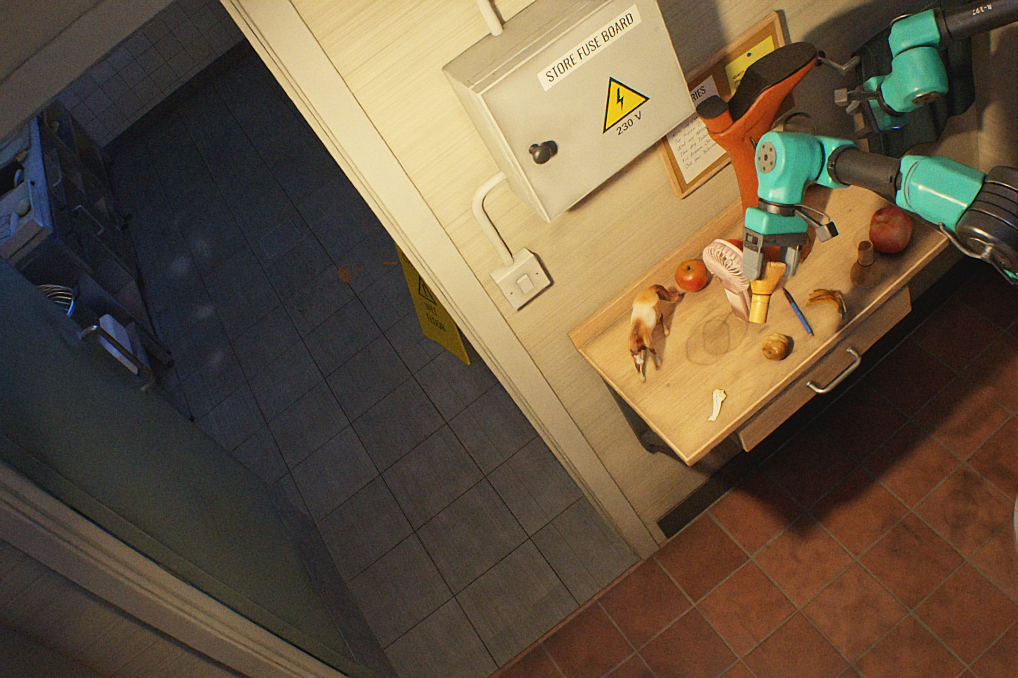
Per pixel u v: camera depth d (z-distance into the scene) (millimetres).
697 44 1661
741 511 2534
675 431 1699
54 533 1529
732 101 1586
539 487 2868
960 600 2116
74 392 1973
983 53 2060
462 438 3122
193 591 1896
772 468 2576
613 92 1462
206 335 4120
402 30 1364
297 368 3706
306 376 3652
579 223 1758
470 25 1416
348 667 2355
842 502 2420
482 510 2902
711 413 1691
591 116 1467
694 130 1755
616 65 1436
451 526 2911
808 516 2438
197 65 5844
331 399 3509
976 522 2219
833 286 1750
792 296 1777
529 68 1360
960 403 2441
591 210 1755
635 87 1479
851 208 1850
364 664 2426
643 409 1760
